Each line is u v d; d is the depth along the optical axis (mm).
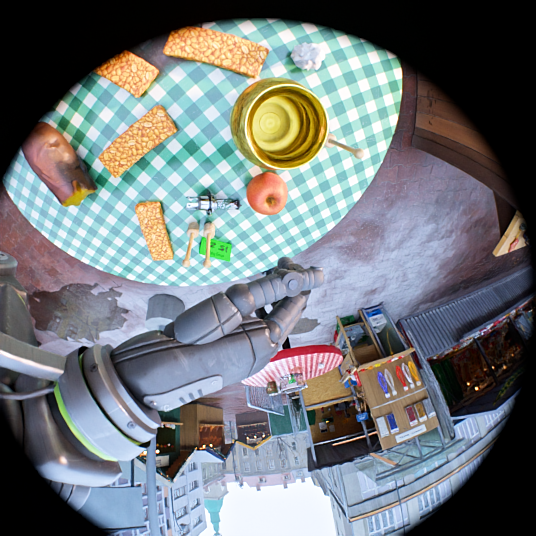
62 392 53
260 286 98
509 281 2901
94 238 301
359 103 186
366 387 2131
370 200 1383
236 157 245
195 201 290
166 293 1970
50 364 55
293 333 3148
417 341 3095
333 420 4733
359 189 301
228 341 88
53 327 2166
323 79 163
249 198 259
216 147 229
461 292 3069
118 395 66
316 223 354
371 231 1646
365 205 1419
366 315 2718
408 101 736
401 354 2090
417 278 2382
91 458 55
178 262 386
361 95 176
